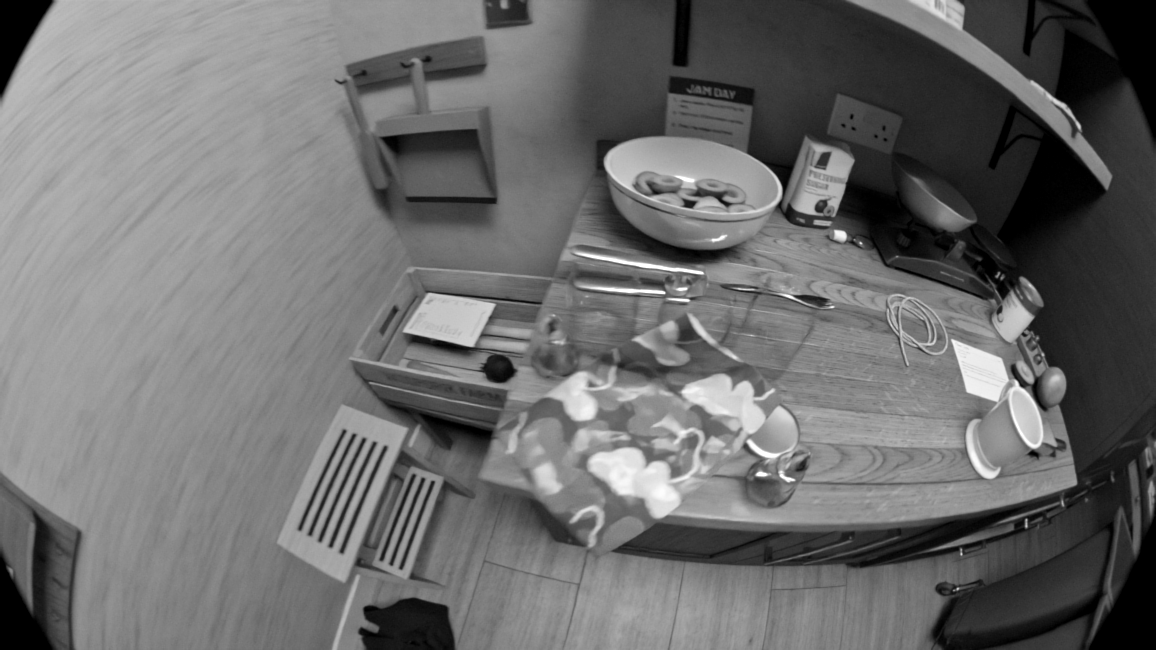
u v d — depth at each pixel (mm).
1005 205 416
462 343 892
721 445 314
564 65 552
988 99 292
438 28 517
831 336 404
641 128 620
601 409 342
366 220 819
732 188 535
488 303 977
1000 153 341
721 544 640
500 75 585
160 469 322
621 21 470
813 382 364
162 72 214
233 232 461
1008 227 429
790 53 432
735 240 440
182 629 246
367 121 697
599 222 568
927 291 452
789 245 524
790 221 564
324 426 758
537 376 389
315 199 641
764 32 419
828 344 396
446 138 672
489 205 835
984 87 281
